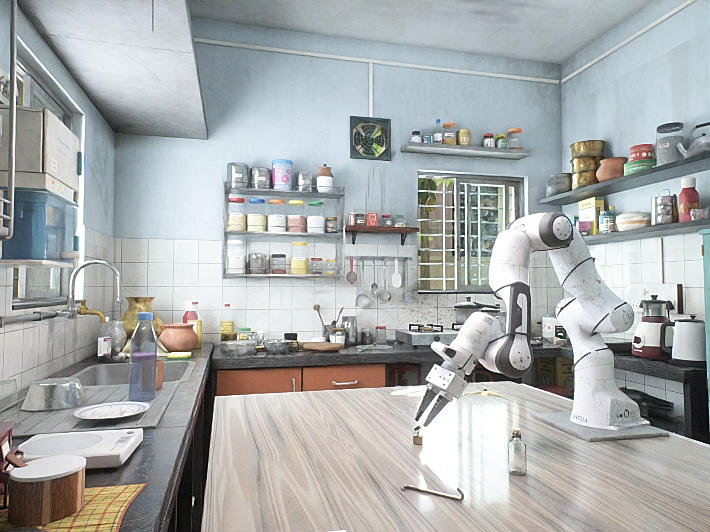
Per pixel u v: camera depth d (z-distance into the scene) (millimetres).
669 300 2874
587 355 1526
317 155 3422
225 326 3102
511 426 1538
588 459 1251
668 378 2379
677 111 2910
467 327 1404
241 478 1118
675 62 2932
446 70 3673
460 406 1790
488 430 1493
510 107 3805
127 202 3115
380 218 3514
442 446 1341
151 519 771
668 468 1197
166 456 1054
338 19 3275
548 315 3489
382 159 3524
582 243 1503
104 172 2864
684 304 2836
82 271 2448
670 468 1198
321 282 3384
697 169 2699
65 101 2315
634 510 971
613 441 1399
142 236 3128
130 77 2283
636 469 1187
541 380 3642
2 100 1517
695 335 2402
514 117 3809
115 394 1654
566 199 3587
